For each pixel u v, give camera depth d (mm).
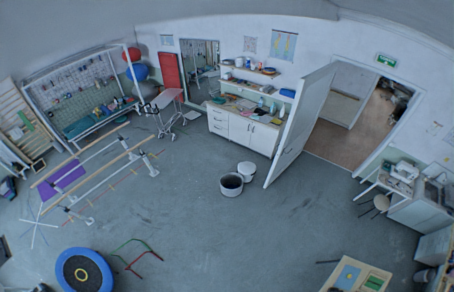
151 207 2592
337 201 2609
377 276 1113
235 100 3199
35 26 155
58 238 1989
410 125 1727
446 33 380
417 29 815
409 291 1133
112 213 2466
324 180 2922
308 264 1907
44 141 3208
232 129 3271
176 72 3662
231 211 2572
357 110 3468
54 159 3242
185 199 2715
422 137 1679
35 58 197
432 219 1577
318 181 2913
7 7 80
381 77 5800
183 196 2753
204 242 2217
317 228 2304
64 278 1371
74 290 1269
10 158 2482
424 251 1431
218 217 2502
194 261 2005
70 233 2103
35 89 2495
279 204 2637
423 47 1030
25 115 2557
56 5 155
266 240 2226
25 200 2392
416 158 1895
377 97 5277
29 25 144
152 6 302
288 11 707
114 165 3175
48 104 2918
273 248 2132
